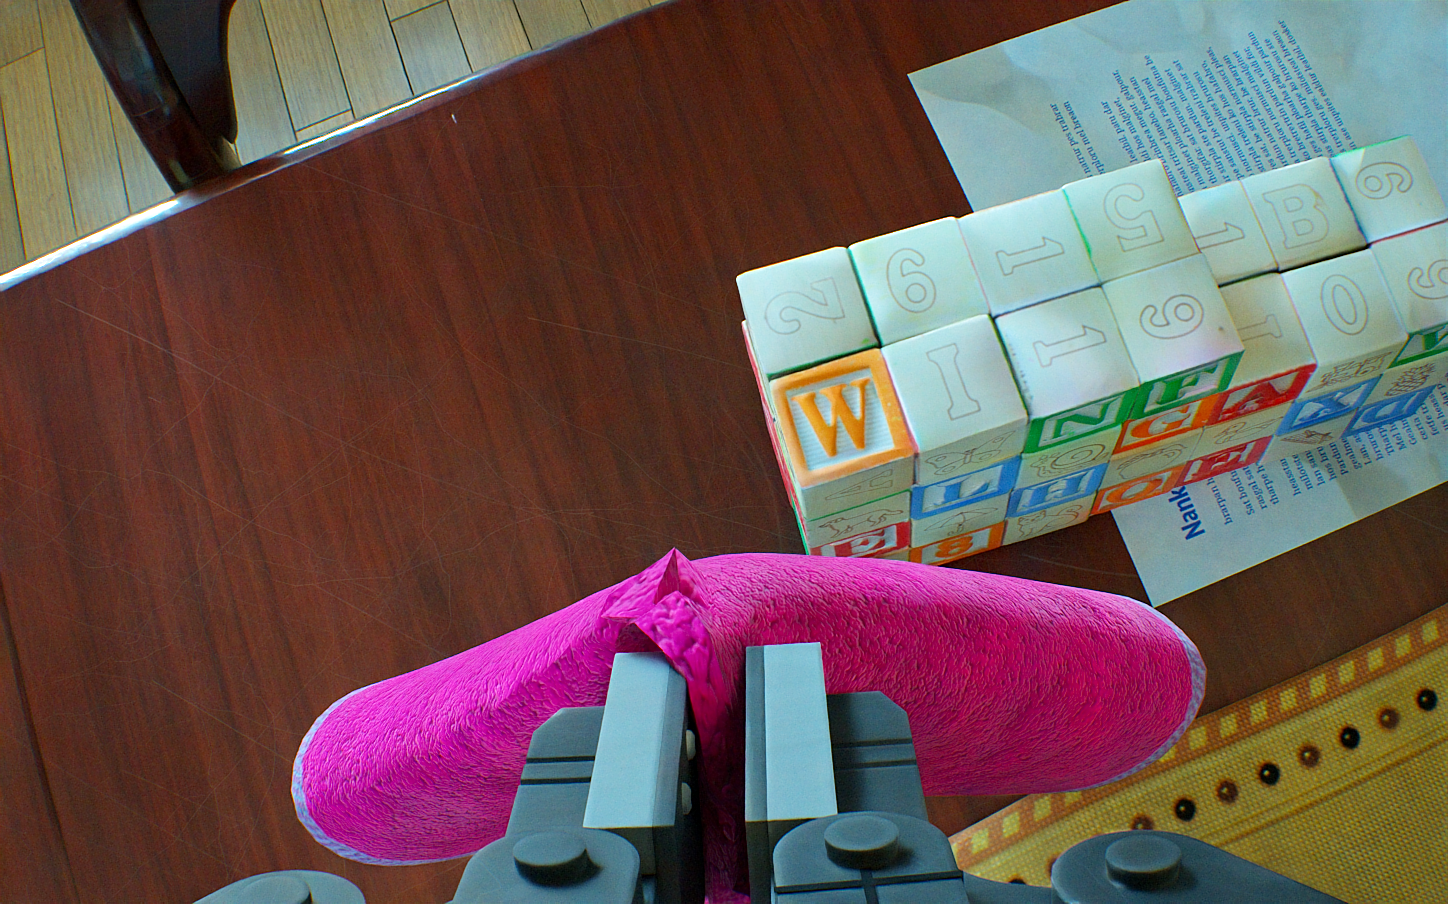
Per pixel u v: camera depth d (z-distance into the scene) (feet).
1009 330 1.454
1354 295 1.540
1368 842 1.661
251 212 2.018
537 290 1.948
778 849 0.377
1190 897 0.340
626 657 0.501
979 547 1.789
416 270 1.971
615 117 2.011
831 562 0.601
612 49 2.042
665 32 2.043
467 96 2.040
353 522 1.879
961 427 1.427
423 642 1.828
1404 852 1.653
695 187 1.971
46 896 1.770
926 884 0.357
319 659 1.832
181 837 1.780
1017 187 1.934
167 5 1.992
